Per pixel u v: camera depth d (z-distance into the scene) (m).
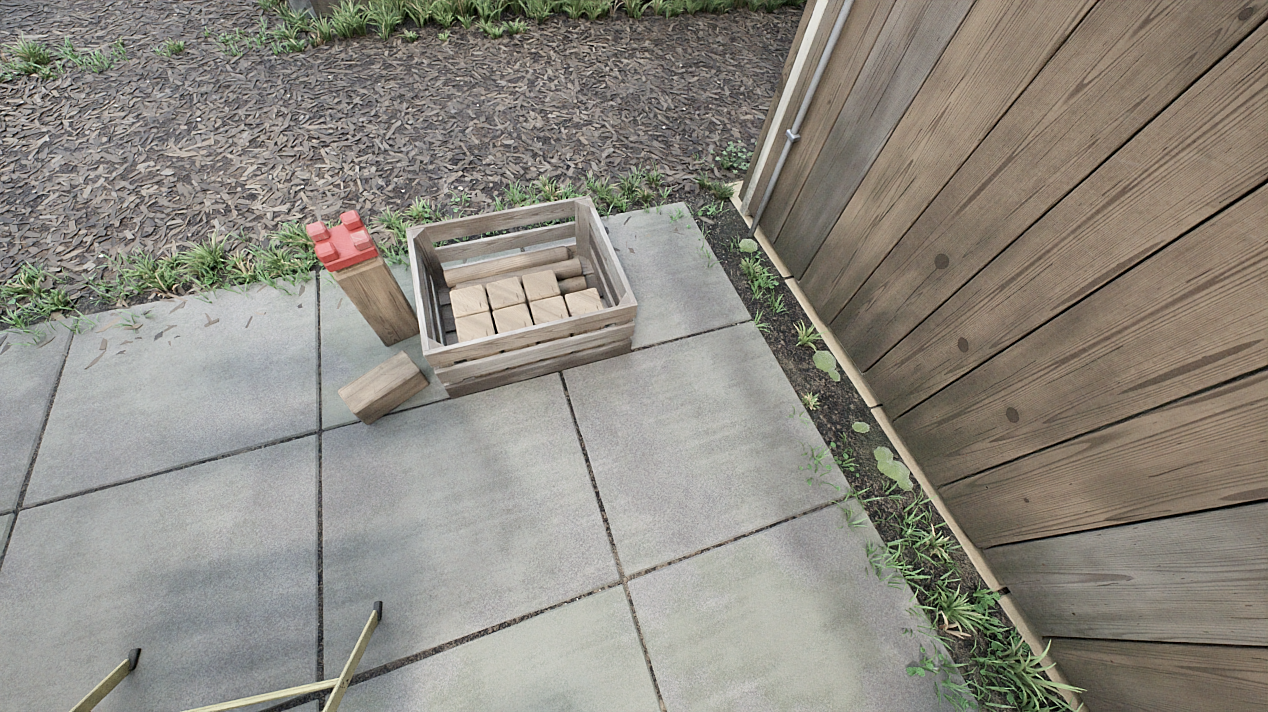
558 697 0.709
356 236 0.784
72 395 0.916
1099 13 0.503
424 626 0.748
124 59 1.537
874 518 0.884
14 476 0.831
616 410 0.968
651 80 1.658
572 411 0.965
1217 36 0.431
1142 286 0.526
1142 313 0.532
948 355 0.787
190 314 1.031
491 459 0.897
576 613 0.770
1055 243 0.597
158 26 1.650
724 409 0.984
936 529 0.880
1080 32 0.522
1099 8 0.502
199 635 0.724
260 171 1.292
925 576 0.811
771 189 1.122
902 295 0.847
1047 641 0.746
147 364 0.961
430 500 0.850
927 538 0.841
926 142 0.728
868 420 0.994
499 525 0.835
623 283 0.907
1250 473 0.483
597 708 0.705
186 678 0.695
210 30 1.659
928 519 0.889
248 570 0.774
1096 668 0.683
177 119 1.388
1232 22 0.421
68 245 1.116
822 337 1.103
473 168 1.351
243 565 0.778
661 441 0.938
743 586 0.806
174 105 1.424
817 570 0.826
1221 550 0.518
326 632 0.736
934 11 0.667
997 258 0.670
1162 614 0.587
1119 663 0.651
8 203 1.175
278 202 1.230
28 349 0.963
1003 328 0.687
